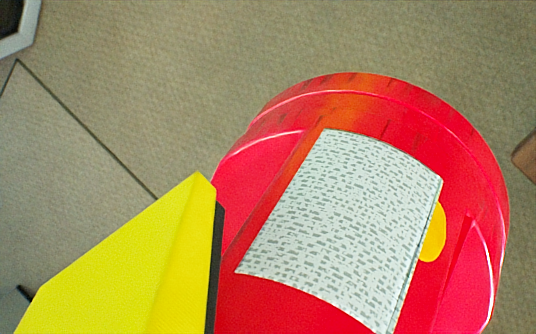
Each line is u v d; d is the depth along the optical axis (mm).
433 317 81
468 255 100
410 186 92
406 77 1374
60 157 1840
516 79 1286
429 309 81
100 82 1703
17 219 1999
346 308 74
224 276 75
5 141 1908
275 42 1468
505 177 1359
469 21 1286
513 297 1440
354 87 108
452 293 103
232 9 1483
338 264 78
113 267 66
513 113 1310
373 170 92
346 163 92
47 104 1794
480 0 1265
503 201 111
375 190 89
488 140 1348
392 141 98
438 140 103
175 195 70
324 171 90
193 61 1570
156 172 1727
